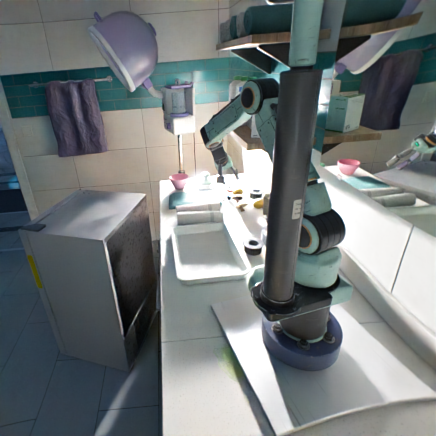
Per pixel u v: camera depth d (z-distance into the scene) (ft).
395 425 1.790
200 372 2.095
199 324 2.469
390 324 2.325
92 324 4.943
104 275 4.332
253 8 2.906
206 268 3.088
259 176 5.258
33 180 8.016
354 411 1.803
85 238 4.118
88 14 6.451
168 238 3.683
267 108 1.875
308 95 1.222
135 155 7.862
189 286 2.881
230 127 2.319
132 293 5.112
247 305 2.575
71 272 4.525
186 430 1.771
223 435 1.736
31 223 4.632
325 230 1.703
